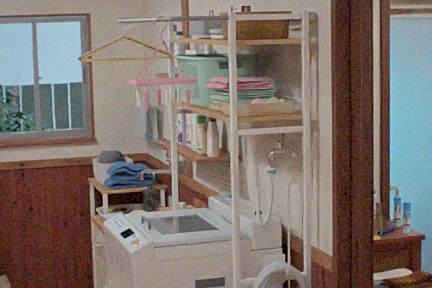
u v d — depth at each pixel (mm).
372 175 3266
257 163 4047
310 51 3416
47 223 5963
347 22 3172
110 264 3904
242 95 3503
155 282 3495
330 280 3343
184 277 3527
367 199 3185
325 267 3355
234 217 3306
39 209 5937
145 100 3203
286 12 3341
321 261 3387
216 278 3563
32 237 5944
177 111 4085
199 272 3542
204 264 3545
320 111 3362
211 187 4737
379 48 4189
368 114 3149
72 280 6054
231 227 3696
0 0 5725
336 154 3217
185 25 4982
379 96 4216
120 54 5987
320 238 3429
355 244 3246
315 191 3449
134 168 5551
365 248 3204
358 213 3208
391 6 4251
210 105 3621
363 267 3210
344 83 3194
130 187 5547
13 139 5918
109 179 5575
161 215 3957
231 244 3568
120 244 3641
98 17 5918
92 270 6086
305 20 3301
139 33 6008
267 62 3854
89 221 6043
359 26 3114
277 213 3846
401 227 3957
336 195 3235
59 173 5950
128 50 6000
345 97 3201
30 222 5930
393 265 3823
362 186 3173
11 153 5852
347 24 3172
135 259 3461
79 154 5982
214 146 4219
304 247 3415
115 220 3933
